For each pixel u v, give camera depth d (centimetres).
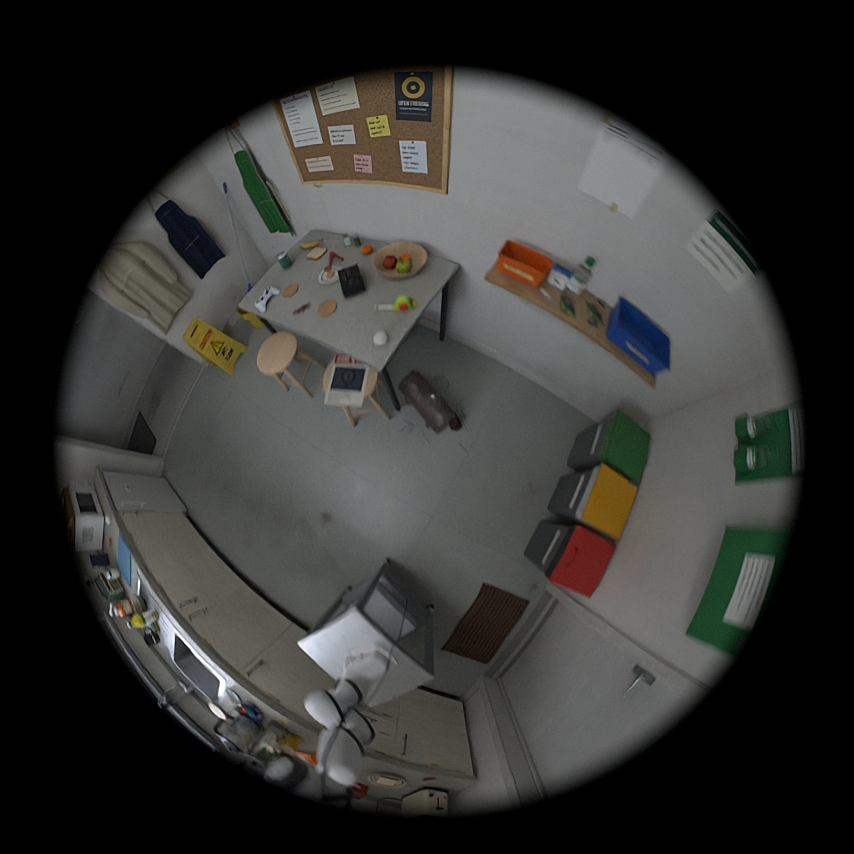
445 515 160.8
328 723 37.7
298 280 109.6
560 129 26.5
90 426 110.1
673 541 71.4
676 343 71.0
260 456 167.6
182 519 139.1
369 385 127.5
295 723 54.9
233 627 92.4
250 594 131.4
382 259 107.2
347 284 98.9
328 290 107.3
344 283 99.2
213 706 40.3
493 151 44.7
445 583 152.8
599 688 63.3
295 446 168.8
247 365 181.3
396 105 31.9
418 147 50.5
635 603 73.1
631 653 55.2
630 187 32.1
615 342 77.6
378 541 157.9
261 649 91.9
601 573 103.2
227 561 151.1
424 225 94.1
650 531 89.7
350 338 101.8
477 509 161.3
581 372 136.6
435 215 85.6
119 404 150.5
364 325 102.8
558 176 43.8
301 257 113.5
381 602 121.2
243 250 145.9
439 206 79.6
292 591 150.1
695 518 64.0
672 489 86.4
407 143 49.3
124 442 170.5
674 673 31.2
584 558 105.1
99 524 62.8
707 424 73.2
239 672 65.9
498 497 162.5
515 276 82.3
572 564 104.8
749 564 24.5
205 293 138.0
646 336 78.3
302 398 175.0
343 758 22.7
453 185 66.1
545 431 170.0
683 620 43.7
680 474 84.2
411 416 172.0
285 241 139.6
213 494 161.9
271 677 76.7
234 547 154.7
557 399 174.1
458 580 153.1
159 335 113.8
